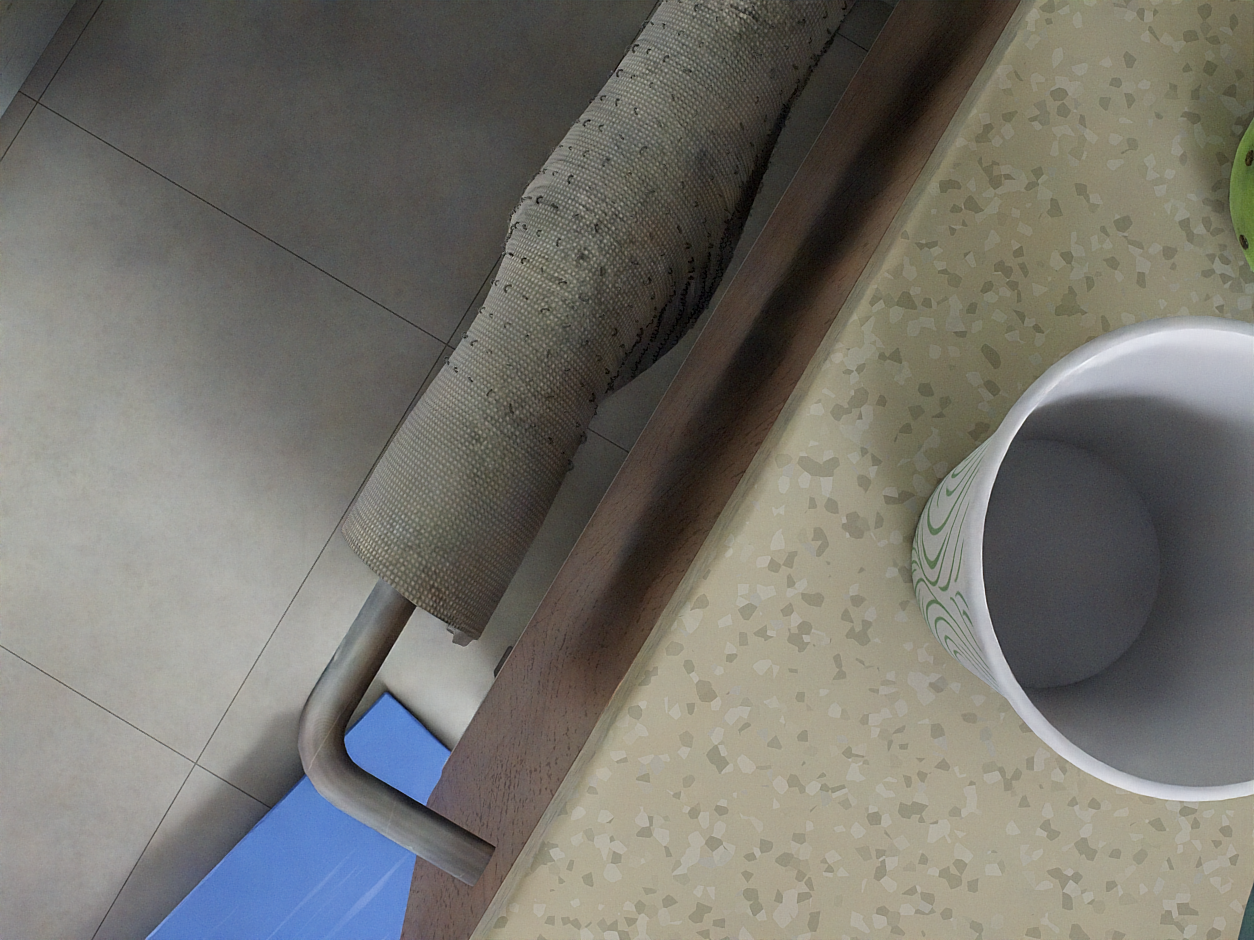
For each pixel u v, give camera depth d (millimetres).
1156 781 346
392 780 1327
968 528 347
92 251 1345
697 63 557
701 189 563
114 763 1328
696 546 500
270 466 1347
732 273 1379
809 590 454
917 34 862
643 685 450
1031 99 465
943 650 456
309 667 1342
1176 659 428
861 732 453
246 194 1356
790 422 458
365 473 1352
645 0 1385
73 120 1349
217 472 1344
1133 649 450
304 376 1352
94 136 1350
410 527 543
